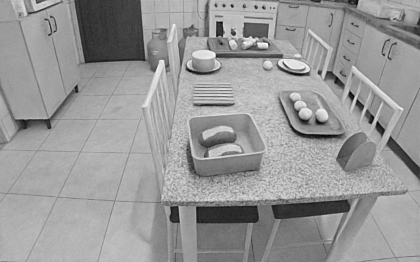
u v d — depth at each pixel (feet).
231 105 3.219
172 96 8.709
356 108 8.411
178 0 10.053
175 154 2.471
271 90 3.577
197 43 5.178
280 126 2.876
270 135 2.738
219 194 2.089
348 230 2.675
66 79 7.788
